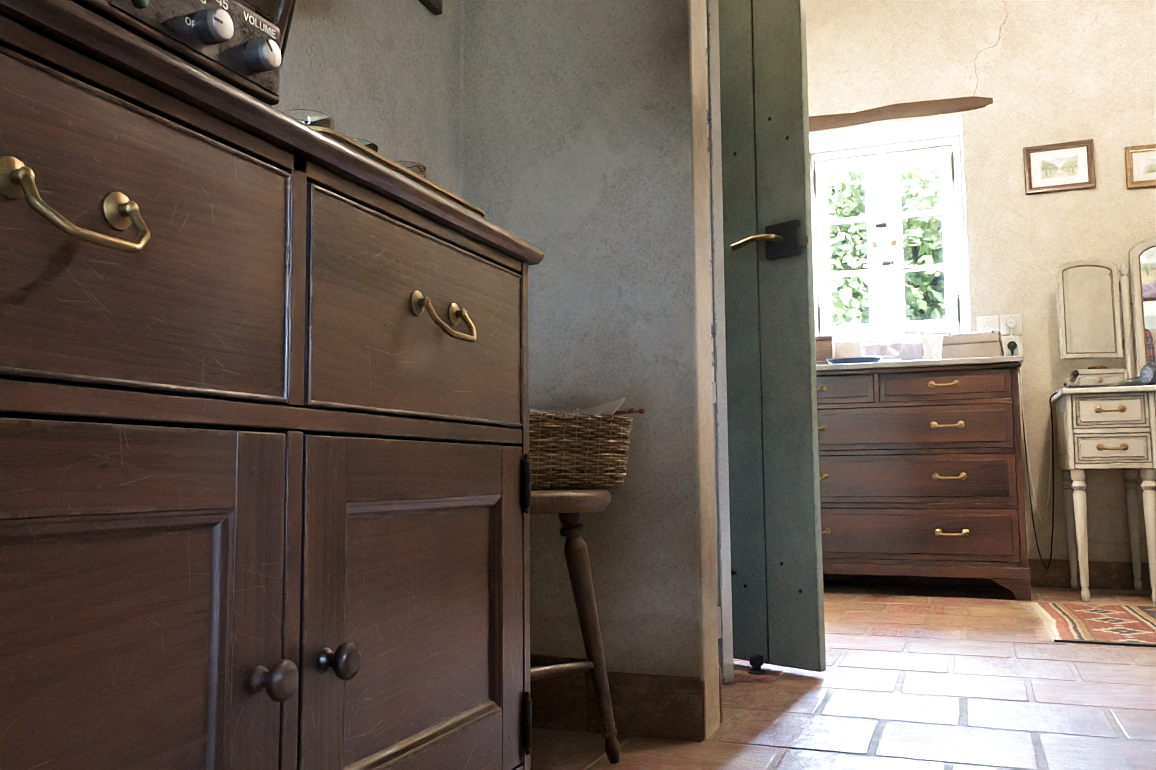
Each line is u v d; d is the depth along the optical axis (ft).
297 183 2.836
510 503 4.047
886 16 14.843
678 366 6.021
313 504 2.837
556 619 6.165
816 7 15.225
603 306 6.224
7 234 1.973
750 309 8.192
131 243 2.110
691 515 5.918
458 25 6.726
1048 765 5.273
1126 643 8.879
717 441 7.476
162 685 2.334
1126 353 13.161
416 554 3.411
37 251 2.034
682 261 6.067
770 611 7.886
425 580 3.460
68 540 2.109
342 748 2.925
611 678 5.972
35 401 2.015
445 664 3.566
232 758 2.495
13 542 1.988
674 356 6.035
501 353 4.033
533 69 6.533
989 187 14.139
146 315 2.294
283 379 2.740
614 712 5.948
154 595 2.321
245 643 2.554
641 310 6.134
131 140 2.276
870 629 9.905
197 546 2.454
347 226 3.057
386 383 3.224
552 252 6.378
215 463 2.480
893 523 12.614
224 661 2.496
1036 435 13.665
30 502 1.994
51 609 2.065
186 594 2.414
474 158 6.635
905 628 9.922
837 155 15.845
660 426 6.031
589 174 6.331
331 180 2.990
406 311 3.359
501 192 6.543
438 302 3.566
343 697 2.940
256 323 2.646
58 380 2.075
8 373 1.957
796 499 7.767
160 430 2.317
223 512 2.505
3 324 1.956
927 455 12.547
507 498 4.023
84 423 2.122
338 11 5.418
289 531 2.738
